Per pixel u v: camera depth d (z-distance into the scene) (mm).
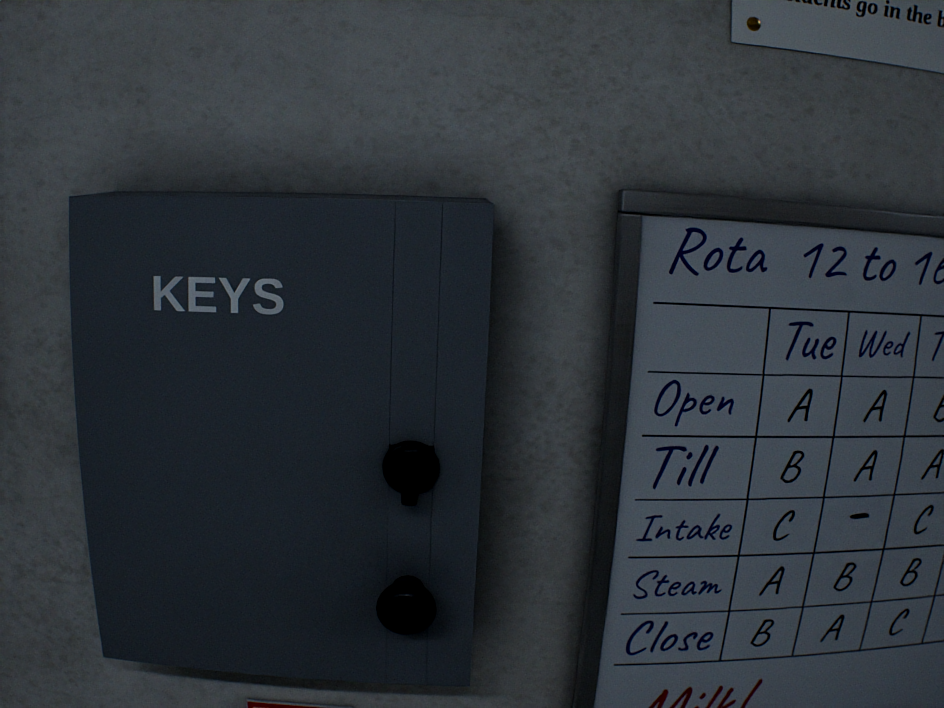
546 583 594
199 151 540
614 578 584
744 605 590
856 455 569
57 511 585
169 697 614
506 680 609
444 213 477
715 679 601
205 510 509
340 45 528
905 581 589
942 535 582
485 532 587
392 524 510
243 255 481
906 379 559
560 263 554
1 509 586
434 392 496
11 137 537
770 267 545
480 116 537
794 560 584
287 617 522
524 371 566
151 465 504
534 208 547
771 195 546
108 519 511
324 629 524
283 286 485
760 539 580
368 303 486
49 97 532
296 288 485
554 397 570
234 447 502
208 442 501
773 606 590
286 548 513
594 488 581
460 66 531
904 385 560
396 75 532
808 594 589
